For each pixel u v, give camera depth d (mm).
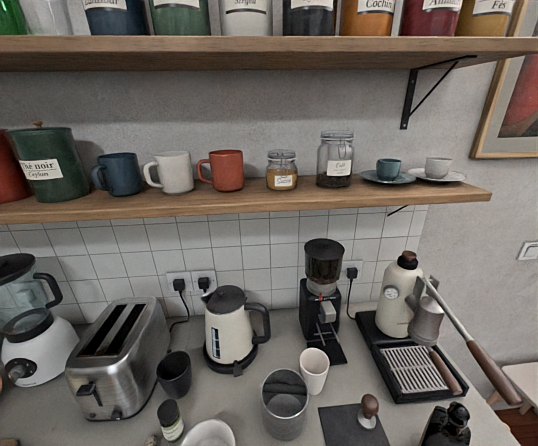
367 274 946
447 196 585
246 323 742
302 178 736
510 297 1077
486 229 917
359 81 677
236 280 905
